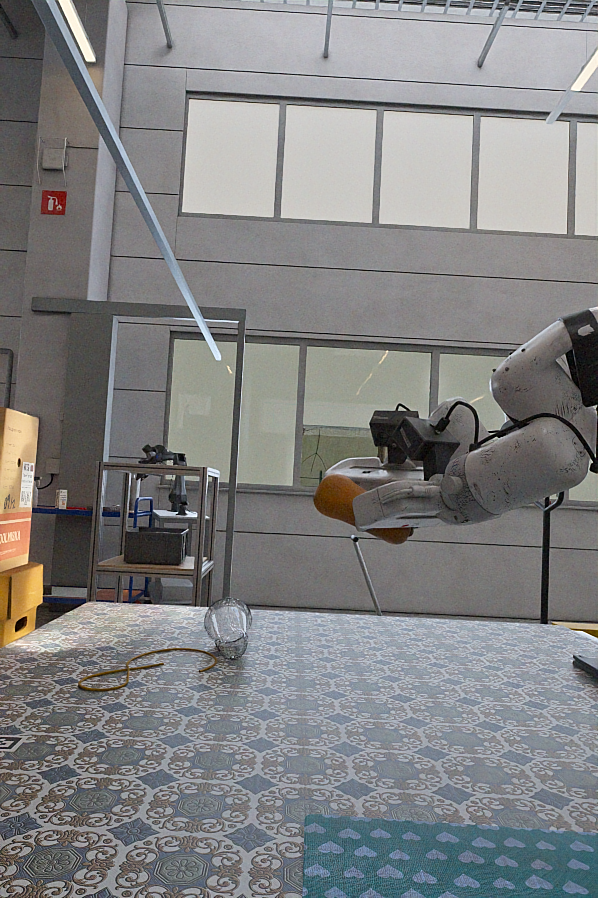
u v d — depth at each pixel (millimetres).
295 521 5820
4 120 6030
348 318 5953
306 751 794
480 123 6131
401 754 800
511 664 1281
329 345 5965
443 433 766
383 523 712
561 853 586
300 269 5976
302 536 5812
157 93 6065
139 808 632
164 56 6090
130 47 6090
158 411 5865
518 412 673
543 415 637
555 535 5853
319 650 1315
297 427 5908
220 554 5789
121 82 6012
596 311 640
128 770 715
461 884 531
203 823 610
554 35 6171
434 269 5998
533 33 6169
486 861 567
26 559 1726
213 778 706
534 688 1120
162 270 5953
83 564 5073
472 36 6156
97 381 5171
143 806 637
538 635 1583
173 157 6026
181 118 6053
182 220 5988
